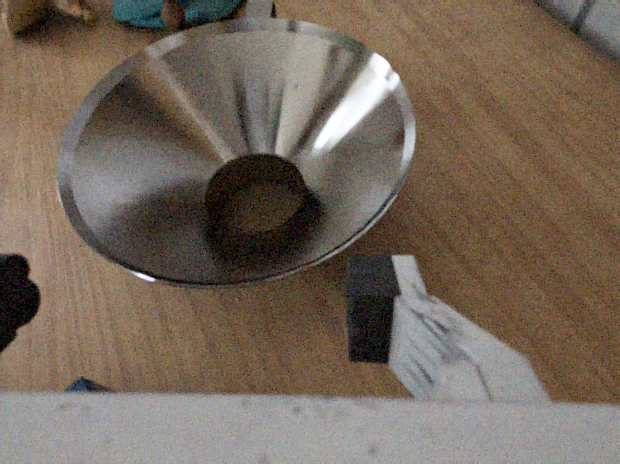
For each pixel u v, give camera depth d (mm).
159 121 191
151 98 190
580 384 165
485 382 61
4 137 259
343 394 169
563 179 215
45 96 276
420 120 243
